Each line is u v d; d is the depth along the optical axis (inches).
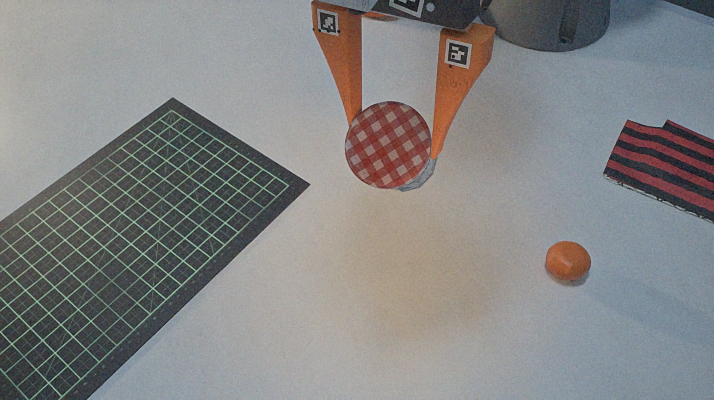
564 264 26.82
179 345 26.12
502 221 30.04
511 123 34.37
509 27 38.48
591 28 37.89
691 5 94.11
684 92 35.79
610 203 30.64
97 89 36.75
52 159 33.15
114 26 40.77
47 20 41.32
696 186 30.42
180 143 33.60
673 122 33.25
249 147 33.33
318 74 37.32
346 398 24.55
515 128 34.11
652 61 37.62
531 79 36.73
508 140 33.53
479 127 34.20
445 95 15.80
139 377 25.24
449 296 27.43
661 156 31.70
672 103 35.21
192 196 31.19
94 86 36.93
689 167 31.22
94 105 35.85
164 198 31.14
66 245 29.38
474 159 32.68
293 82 36.88
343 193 31.32
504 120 34.53
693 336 26.02
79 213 30.60
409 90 36.26
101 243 29.42
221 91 36.46
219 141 33.65
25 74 37.74
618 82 36.43
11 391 24.82
